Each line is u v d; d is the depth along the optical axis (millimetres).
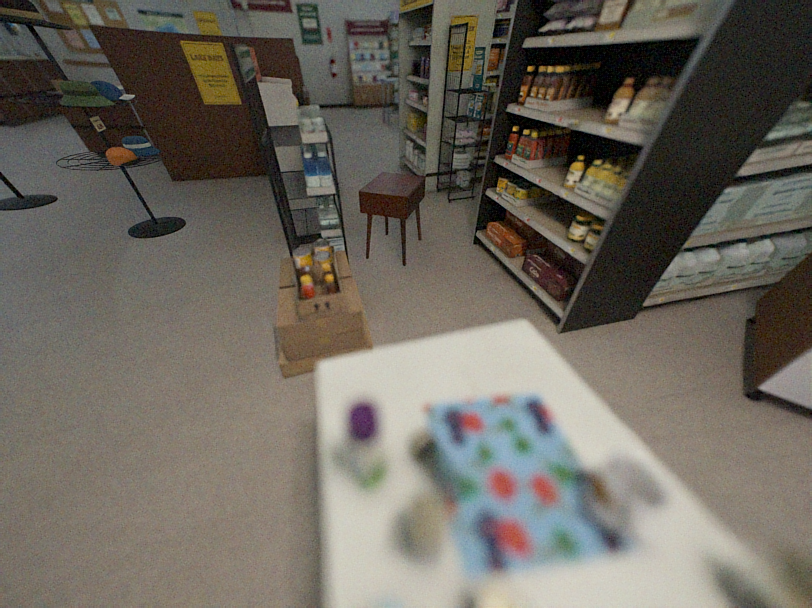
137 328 2105
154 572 1158
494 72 3525
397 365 889
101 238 3097
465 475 662
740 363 1814
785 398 1536
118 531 1253
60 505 1337
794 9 1140
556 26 1847
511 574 550
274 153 2266
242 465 1401
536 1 1937
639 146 1856
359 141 6274
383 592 535
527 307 2193
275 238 3078
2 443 1550
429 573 550
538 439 721
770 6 1112
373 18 8792
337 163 5095
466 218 3364
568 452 699
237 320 2142
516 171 2202
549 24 1903
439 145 3675
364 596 532
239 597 1094
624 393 1656
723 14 1084
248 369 1810
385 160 5189
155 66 3729
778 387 1529
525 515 611
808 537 1244
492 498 631
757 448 1465
